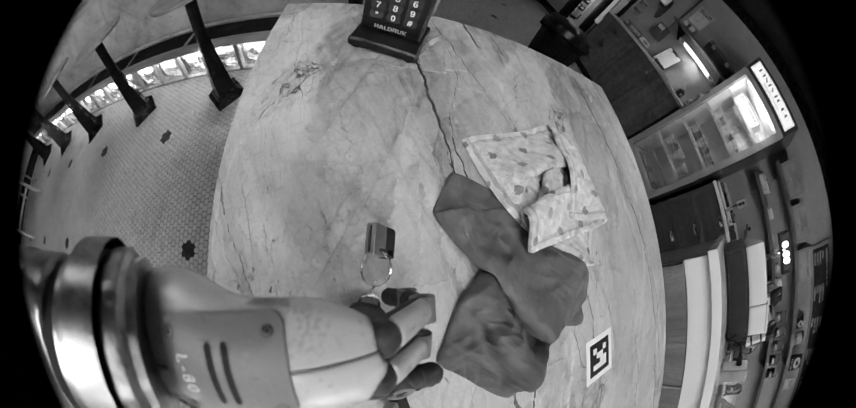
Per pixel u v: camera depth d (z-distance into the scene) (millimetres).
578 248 247
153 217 647
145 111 660
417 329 92
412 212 207
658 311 314
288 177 180
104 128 505
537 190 257
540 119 306
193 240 717
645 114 1557
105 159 513
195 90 839
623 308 272
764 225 575
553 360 212
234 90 885
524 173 225
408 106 237
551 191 249
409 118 233
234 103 912
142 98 597
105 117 506
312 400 53
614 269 282
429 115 242
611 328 254
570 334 228
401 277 189
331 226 182
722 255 365
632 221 334
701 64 914
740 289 306
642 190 386
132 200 600
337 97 214
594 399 217
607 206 311
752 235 714
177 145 757
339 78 221
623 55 1599
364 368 64
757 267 247
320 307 66
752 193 704
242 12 734
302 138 192
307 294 163
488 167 235
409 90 244
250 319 50
